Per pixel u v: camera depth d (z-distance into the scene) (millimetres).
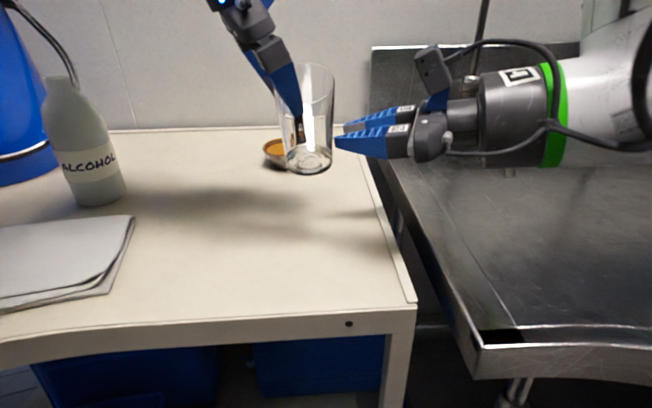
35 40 768
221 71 816
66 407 935
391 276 445
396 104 850
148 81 817
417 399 1119
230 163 714
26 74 640
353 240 505
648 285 417
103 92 822
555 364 354
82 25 756
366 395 1131
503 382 1165
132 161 725
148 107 845
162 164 712
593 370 359
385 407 499
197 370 937
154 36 773
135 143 801
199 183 647
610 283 417
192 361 918
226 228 532
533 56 816
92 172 557
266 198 602
